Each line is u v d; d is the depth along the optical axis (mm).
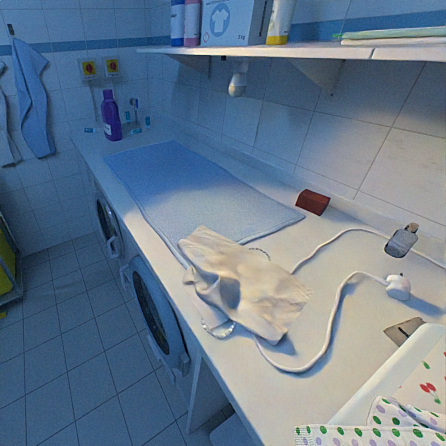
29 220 1719
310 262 592
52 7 1219
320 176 792
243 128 1034
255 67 899
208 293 503
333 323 466
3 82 1272
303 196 753
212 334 456
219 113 1143
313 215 742
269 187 890
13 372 1182
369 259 590
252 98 950
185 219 752
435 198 563
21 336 1328
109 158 1179
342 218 723
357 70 628
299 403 368
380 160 637
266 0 682
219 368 413
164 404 1048
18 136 1428
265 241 659
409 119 566
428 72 519
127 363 1190
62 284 1604
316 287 533
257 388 387
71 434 983
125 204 845
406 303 492
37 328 1362
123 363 1190
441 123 523
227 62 1014
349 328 457
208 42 847
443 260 569
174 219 755
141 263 933
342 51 411
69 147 1602
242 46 676
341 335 447
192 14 889
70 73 1397
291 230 691
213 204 812
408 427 268
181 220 749
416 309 480
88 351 1245
